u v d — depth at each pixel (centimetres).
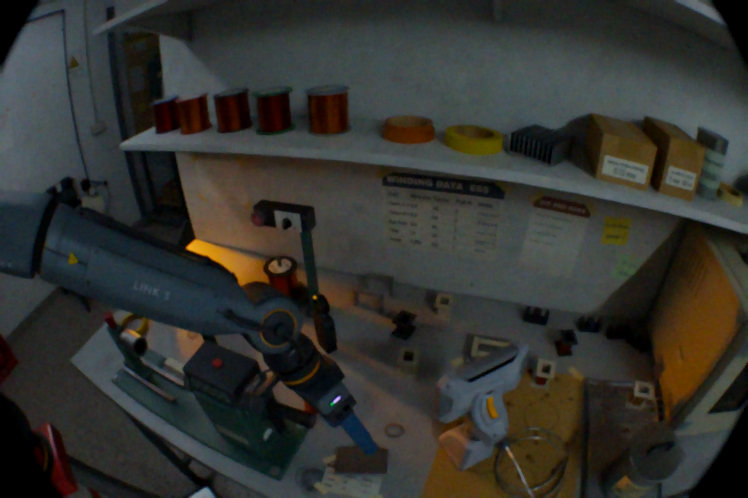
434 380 77.7
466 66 71.8
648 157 49.6
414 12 68.9
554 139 61.6
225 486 124.6
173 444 60.1
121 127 266.1
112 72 238.5
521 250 89.3
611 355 77.5
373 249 104.1
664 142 49.6
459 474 57.3
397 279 106.8
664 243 73.3
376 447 51.9
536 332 87.7
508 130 75.9
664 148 49.7
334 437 65.7
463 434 57.8
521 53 66.3
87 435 128.8
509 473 56.0
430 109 79.5
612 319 88.2
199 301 34.8
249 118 84.0
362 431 48.9
